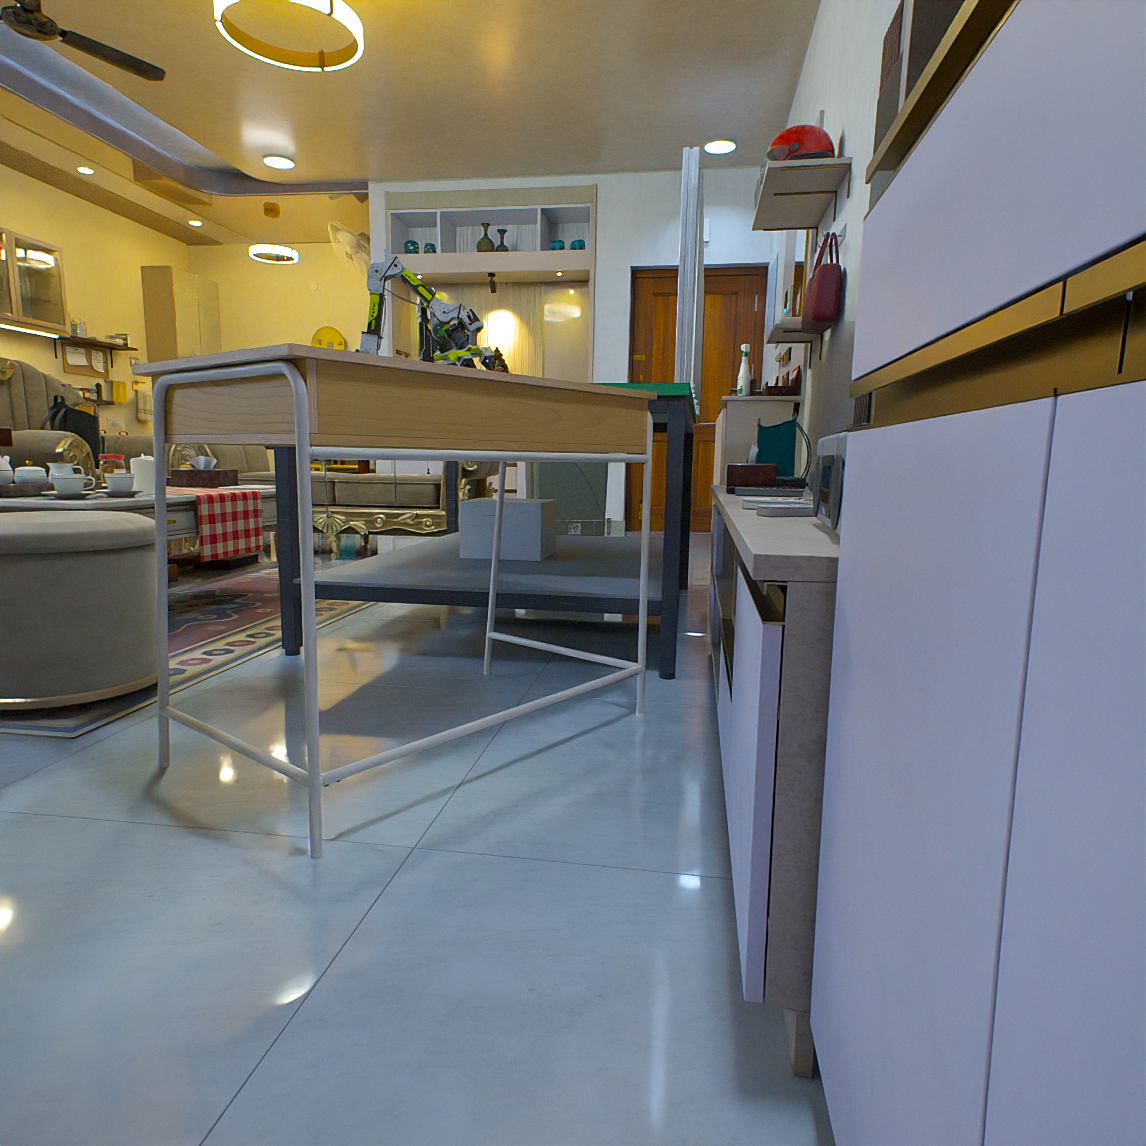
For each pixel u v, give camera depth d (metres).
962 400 0.440
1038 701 0.287
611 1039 0.817
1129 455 0.234
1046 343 0.339
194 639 2.493
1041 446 0.293
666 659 2.127
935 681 0.404
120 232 7.163
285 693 1.963
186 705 1.862
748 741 0.824
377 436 1.177
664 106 4.899
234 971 0.916
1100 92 0.264
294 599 2.300
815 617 0.707
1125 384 0.239
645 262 6.071
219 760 1.533
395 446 1.204
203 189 6.436
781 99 4.793
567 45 4.204
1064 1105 0.261
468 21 3.996
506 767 1.515
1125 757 0.230
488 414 1.348
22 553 1.679
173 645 2.413
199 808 1.328
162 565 1.412
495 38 4.148
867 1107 0.519
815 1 3.791
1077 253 0.273
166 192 6.463
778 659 0.719
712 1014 0.855
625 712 1.853
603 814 1.323
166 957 0.941
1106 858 0.239
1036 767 0.287
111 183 6.308
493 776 1.472
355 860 1.163
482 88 4.702
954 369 0.457
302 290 7.950
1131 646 0.229
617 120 5.107
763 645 0.719
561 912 1.038
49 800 1.355
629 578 2.403
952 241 0.408
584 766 1.526
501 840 1.228
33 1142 0.696
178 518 2.646
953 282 0.403
